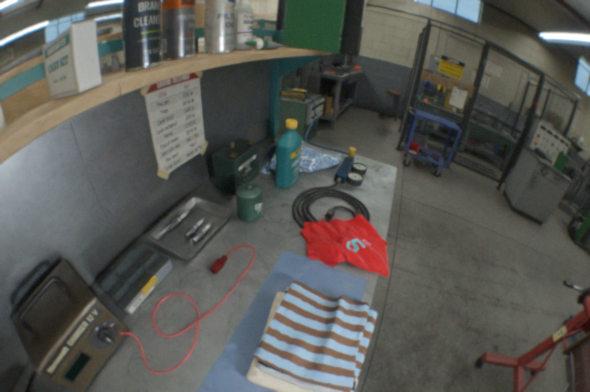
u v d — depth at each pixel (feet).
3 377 0.494
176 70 0.896
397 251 6.144
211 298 1.643
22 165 0.759
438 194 8.558
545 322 4.123
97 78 0.638
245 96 2.797
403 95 14.851
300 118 9.194
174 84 1.730
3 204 0.670
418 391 3.406
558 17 4.577
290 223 2.311
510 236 7.018
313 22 2.090
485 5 7.894
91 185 1.340
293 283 1.683
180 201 2.428
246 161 2.514
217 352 1.348
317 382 1.132
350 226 2.284
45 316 0.805
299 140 2.505
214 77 2.152
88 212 1.371
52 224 1.079
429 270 5.693
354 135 12.063
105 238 1.609
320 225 2.219
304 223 2.276
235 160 2.310
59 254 1.170
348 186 2.877
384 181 3.056
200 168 2.569
